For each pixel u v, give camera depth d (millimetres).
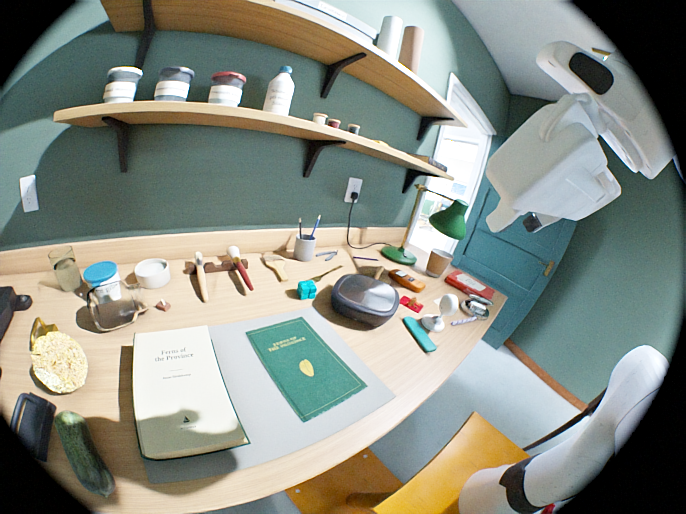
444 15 539
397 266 864
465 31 659
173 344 272
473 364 1365
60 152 243
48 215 283
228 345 357
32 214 237
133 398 160
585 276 913
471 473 169
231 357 333
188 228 597
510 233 1437
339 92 618
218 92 346
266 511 347
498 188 98
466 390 1114
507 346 1559
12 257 189
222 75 324
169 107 271
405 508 127
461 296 709
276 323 442
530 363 1254
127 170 407
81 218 367
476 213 1693
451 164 6679
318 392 301
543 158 64
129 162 401
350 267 777
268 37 364
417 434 817
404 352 422
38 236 272
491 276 1614
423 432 827
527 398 935
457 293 726
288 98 441
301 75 523
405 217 1187
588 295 864
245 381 294
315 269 715
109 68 213
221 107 326
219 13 221
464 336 490
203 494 99
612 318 601
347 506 409
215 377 244
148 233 525
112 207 423
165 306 387
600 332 682
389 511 126
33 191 216
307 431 231
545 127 55
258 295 527
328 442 219
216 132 503
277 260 697
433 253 809
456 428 825
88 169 328
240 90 377
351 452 205
